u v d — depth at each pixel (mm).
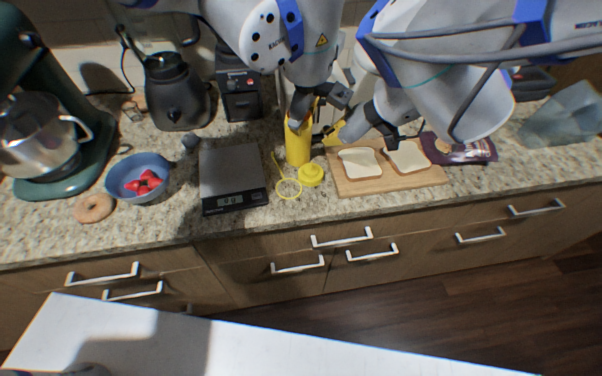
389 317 1363
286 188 715
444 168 758
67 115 642
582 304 1401
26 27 608
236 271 901
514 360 1254
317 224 728
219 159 752
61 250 610
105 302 597
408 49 291
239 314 1370
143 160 713
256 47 347
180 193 705
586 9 162
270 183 725
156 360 532
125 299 837
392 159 737
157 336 557
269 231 715
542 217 977
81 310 587
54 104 683
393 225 815
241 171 726
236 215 665
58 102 664
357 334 1317
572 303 1404
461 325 1341
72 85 749
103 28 829
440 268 1312
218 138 830
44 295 799
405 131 850
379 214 746
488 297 1421
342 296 1423
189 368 524
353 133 534
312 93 558
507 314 1372
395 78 347
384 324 1344
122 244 619
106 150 772
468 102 249
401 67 322
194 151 796
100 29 830
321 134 811
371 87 773
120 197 617
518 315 1369
